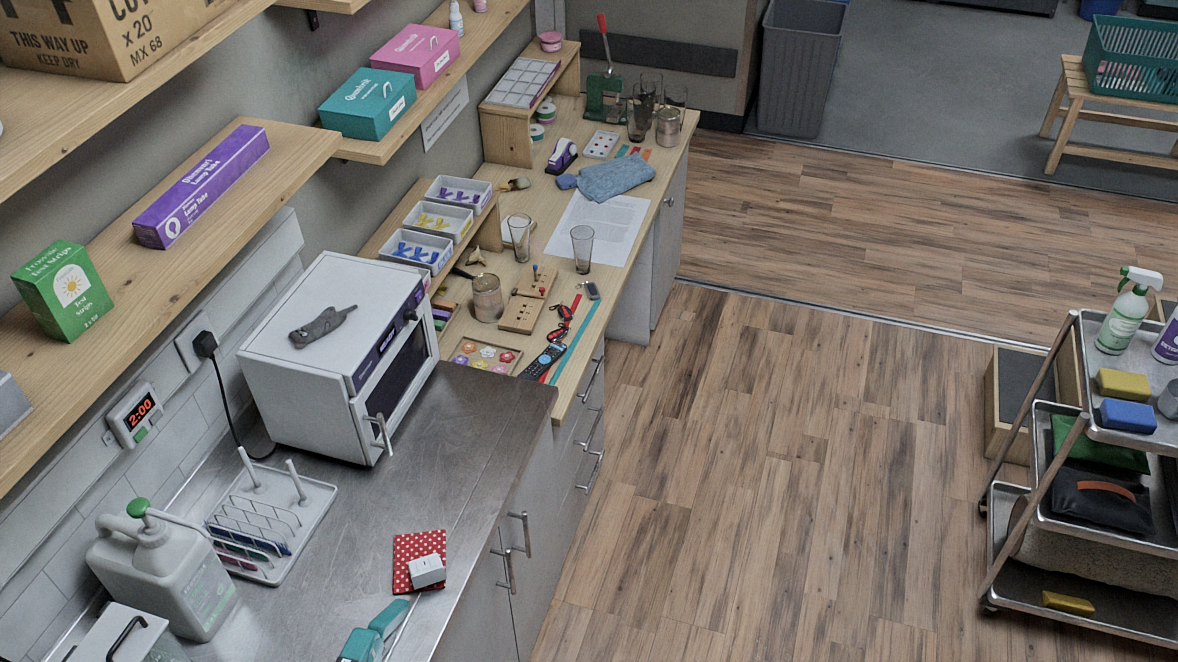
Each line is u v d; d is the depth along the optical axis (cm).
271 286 184.2
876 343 332.7
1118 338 205.1
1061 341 220.2
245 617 155.2
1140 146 432.1
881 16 539.9
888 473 288.7
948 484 285.3
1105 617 236.6
